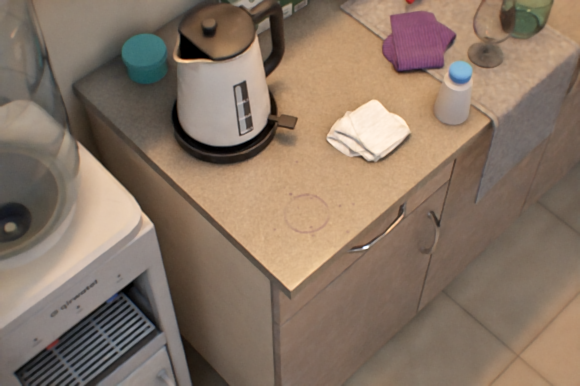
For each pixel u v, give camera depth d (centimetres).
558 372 218.8
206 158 146.8
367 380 217.4
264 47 162.2
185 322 203.6
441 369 219.1
